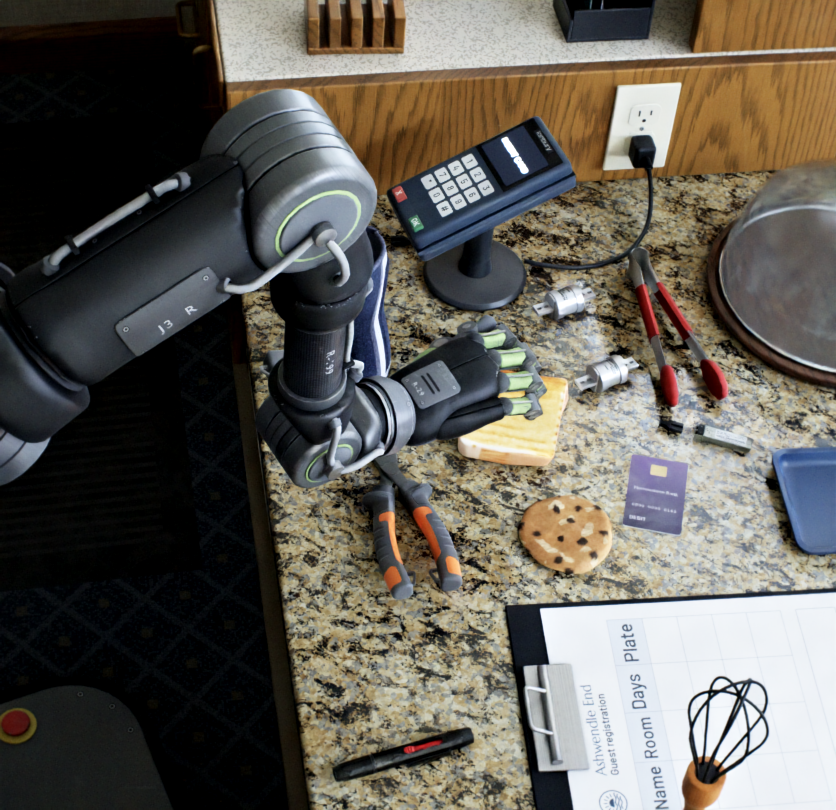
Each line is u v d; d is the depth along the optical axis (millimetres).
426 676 1377
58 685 1935
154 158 2935
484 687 1373
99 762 1870
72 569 2336
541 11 1752
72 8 3003
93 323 1003
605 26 1708
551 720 1338
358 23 1652
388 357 1573
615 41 1724
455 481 1517
